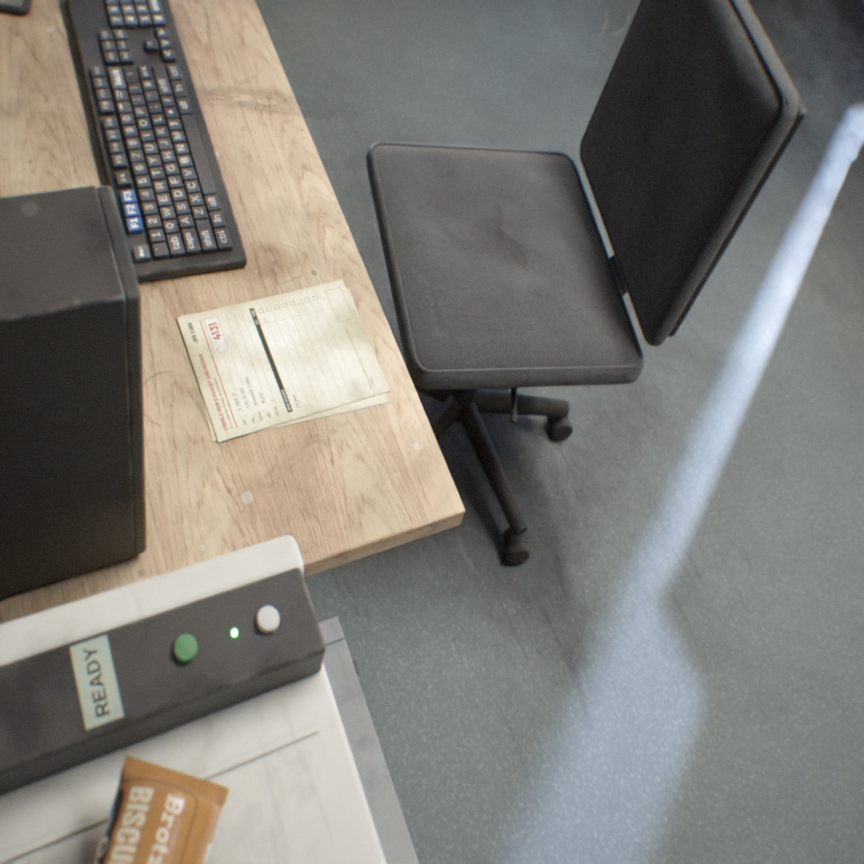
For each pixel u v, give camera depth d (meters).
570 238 1.724
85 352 0.700
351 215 2.309
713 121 1.448
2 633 0.620
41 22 1.267
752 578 2.046
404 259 1.602
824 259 2.694
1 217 0.690
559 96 2.778
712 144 1.452
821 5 3.480
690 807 1.740
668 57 1.562
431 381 1.508
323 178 1.249
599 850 1.656
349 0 2.762
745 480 2.186
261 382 1.053
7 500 0.770
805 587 2.070
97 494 0.817
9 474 0.751
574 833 1.660
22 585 0.856
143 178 1.140
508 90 2.731
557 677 1.808
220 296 1.104
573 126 2.720
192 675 0.637
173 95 1.236
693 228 1.494
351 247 1.197
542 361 1.570
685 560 2.026
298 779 0.650
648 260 1.610
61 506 0.806
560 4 3.037
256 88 1.307
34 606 0.865
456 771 1.665
